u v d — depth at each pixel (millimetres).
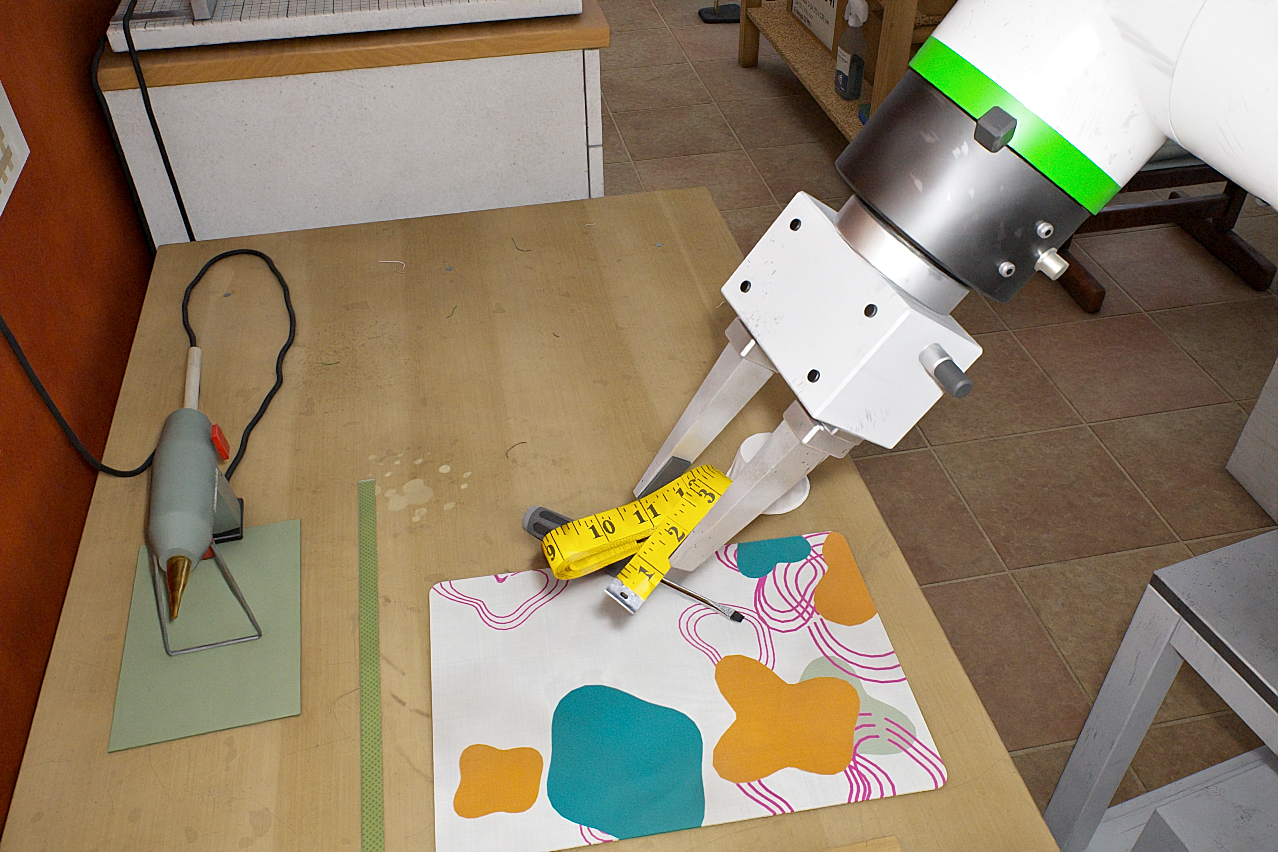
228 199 1276
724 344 1092
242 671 786
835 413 466
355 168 1283
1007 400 2027
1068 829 1075
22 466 886
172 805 707
